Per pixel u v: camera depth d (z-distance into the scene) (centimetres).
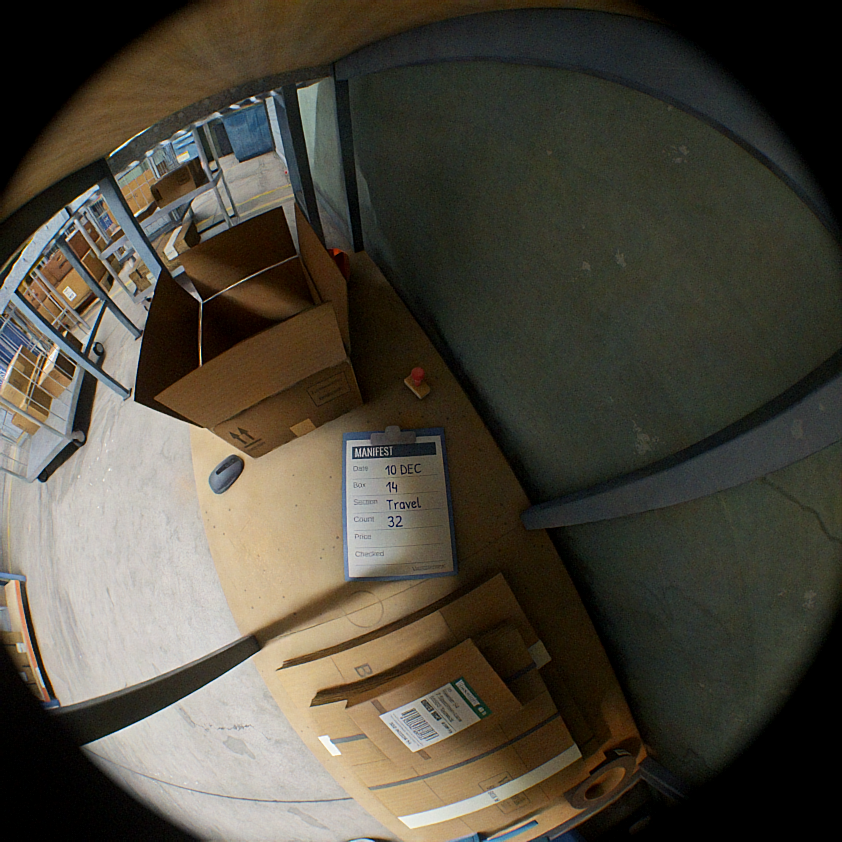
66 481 61.4
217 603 55.5
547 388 43.6
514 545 51.0
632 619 35.0
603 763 19.3
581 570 50.7
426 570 48.5
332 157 86.5
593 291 26.8
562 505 36.9
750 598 10.9
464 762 22.4
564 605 44.9
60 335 39.8
